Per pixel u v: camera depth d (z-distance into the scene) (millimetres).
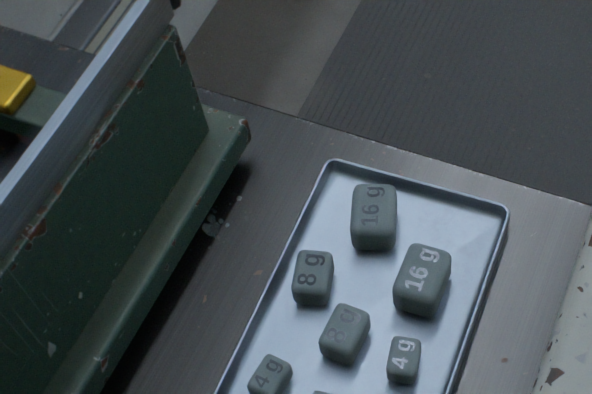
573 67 1587
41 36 1034
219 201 497
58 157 374
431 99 1556
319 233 484
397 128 1527
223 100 533
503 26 1636
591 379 217
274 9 1671
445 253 452
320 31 1643
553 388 216
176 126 449
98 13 1074
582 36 1621
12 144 518
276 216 492
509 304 463
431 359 447
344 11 1666
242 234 487
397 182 493
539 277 471
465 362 448
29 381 398
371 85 1575
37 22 1021
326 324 439
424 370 444
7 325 371
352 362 440
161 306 466
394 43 1622
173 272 476
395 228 468
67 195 381
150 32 410
